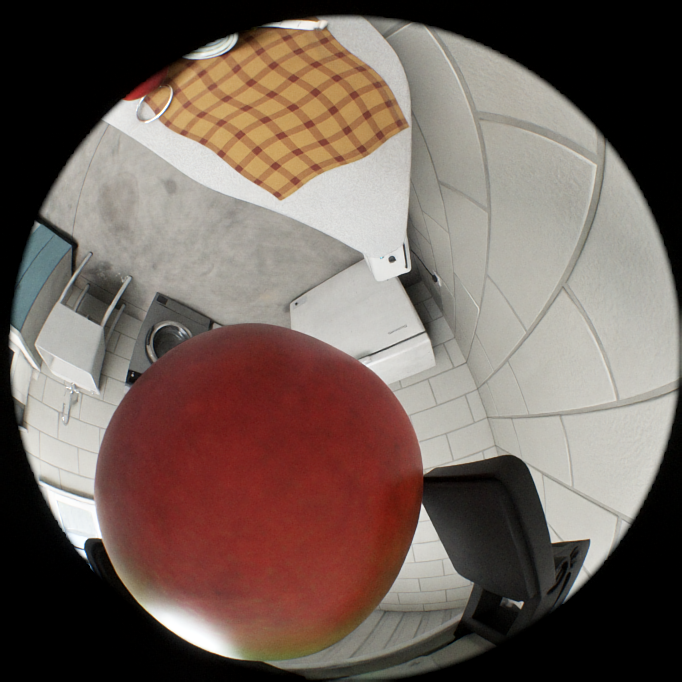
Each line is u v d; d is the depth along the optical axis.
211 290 1.281
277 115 0.113
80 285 0.476
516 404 0.531
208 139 0.108
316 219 0.293
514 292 0.345
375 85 0.080
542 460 0.329
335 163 0.205
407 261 0.909
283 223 1.003
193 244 0.897
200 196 0.654
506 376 0.580
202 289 1.239
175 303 1.206
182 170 0.131
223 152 0.138
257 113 0.100
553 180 0.073
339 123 0.142
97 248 0.428
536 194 0.122
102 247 0.460
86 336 0.420
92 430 0.462
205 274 1.136
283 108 0.105
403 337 0.995
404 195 0.269
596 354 0.120
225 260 1.103
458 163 0.241
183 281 1.102
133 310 1.068
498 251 0.330
